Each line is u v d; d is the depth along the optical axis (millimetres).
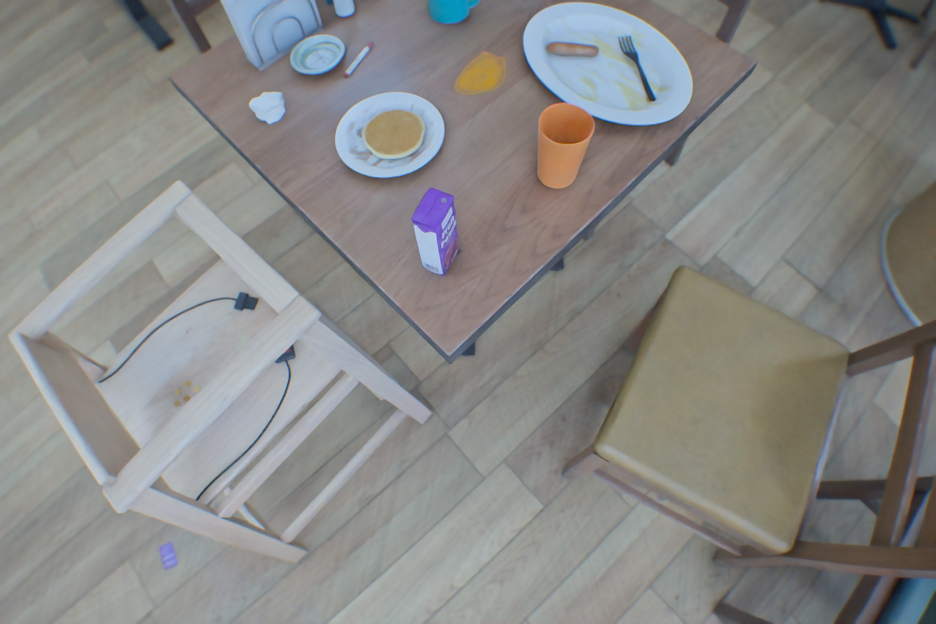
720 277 1481
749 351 911
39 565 1207
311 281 1526
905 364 1346
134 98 1901
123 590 1186
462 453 1307
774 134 1699
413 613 1158
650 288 1475
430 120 764
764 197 1591
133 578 1198
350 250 692
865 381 1333
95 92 1936
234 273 972
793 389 878
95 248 1613
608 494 1251
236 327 925
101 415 714
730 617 1053
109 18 2153
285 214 1630
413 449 1314
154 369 898
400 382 1388
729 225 1552
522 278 664
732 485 818
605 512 1234
